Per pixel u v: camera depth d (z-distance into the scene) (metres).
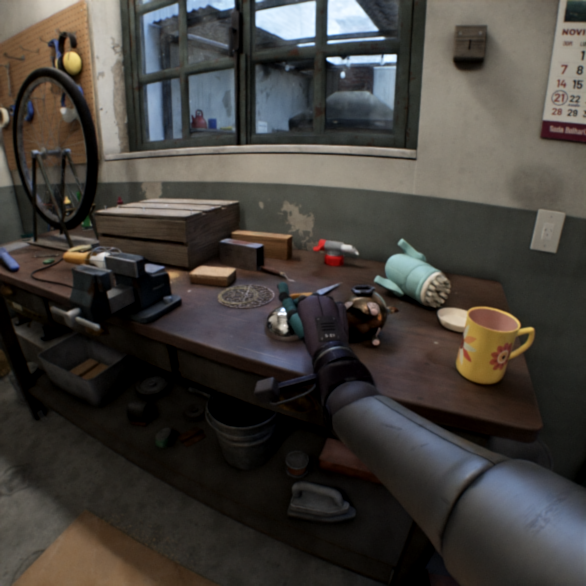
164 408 1.395
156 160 1.327
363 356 0.591
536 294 0.910
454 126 0.856
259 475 1.105
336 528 0.922
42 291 0.854
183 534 1.058
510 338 0.469
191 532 1.068
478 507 0.148
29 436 1.394
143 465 1.106
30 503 1.087
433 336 0.653
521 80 0.743
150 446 1.192
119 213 1.015
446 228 0.965
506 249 0.908
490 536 0.132
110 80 1.375
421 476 0.202
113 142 1.479
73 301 0.598
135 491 1.202
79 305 0.591
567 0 0.630
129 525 1.066
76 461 1.301
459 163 0.886
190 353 0.712
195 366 0.721
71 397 1.404
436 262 1.013
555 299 0.889
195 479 1.072
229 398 1.221
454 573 0.147
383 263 1.070
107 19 1.272
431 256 1.013
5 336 1.305
